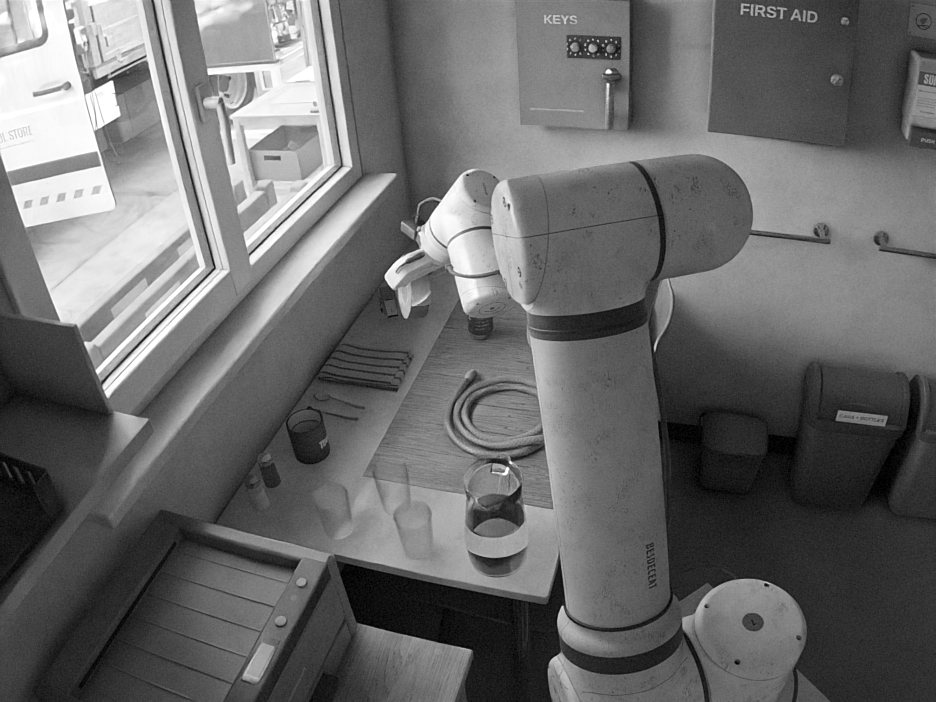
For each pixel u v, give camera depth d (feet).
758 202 6.632
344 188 6.245
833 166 6.190
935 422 6.458
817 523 7.337
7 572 2.169
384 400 5.796
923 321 6.749
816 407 6.787
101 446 2.734
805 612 6.469
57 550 2.369
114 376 3.798
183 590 3.639
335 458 5.301
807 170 6.296
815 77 5.343
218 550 3.860
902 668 5.772
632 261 2.442
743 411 8.076
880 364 7.193
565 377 2.518
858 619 6.301
